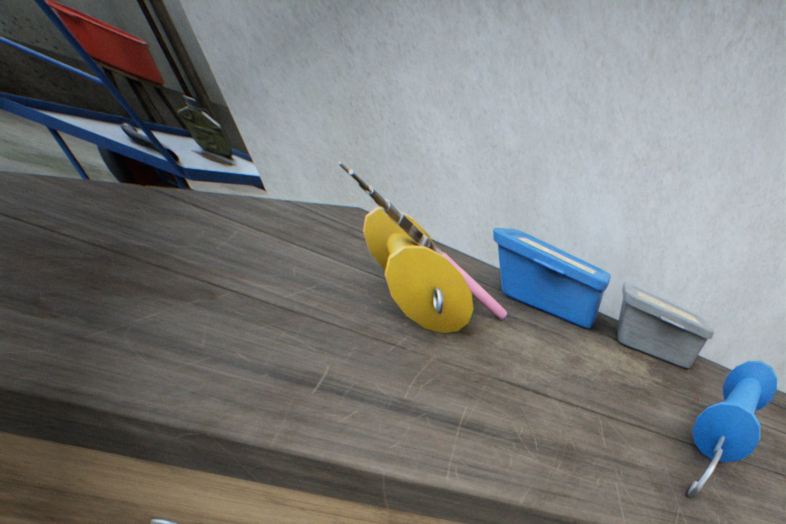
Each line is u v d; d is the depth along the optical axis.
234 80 0.361
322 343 0.192
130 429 0.123
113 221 0.200
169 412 0.124
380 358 0.203
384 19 0.327
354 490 0.153
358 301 0.247
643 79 0.354
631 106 0.369
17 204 0.177
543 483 0.177
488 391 0.225
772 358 0.617
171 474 0.157
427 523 0.190
